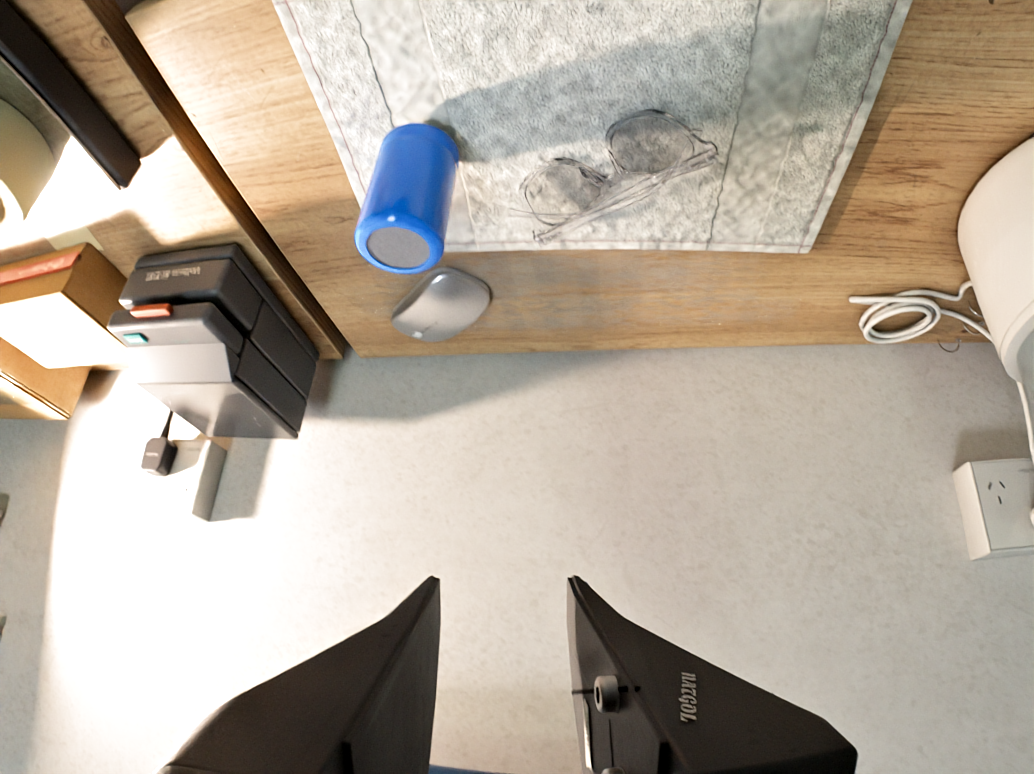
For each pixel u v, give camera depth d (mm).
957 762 347
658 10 261
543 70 300
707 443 522
